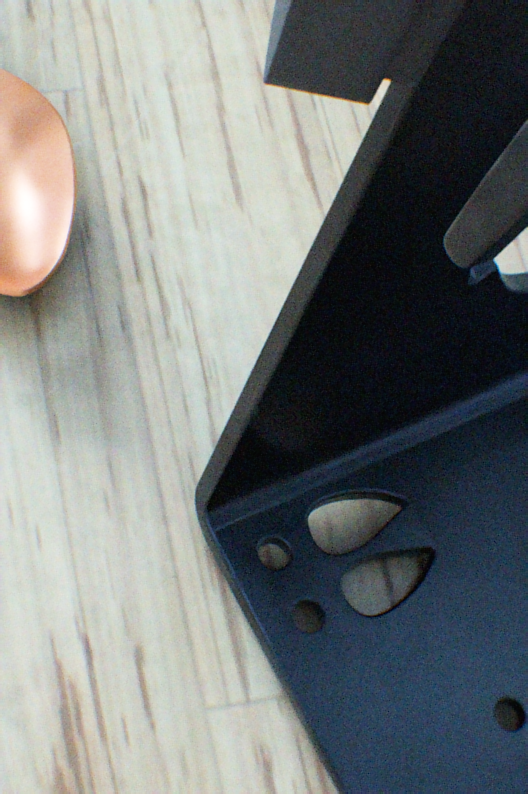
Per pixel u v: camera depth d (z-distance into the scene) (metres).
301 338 0.130
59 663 0.154
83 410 0.169
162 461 0.168
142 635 0.158
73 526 0.162
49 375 0.170
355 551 0.164
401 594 0.167
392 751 0.154
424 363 0.155
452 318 0.147
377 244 0.121
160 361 0.174
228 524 0.162
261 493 0.163
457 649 0.161
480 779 0.154
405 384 0.158
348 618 0.160
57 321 0.173
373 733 0.154
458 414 0.174
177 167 0.187
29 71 0.189
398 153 0.107
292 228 0.187
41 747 0.150
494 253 0.084
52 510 0.162
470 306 0.146
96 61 0.192
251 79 0.197
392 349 0.146
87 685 0.154
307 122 0.195
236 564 0.160
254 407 0.140
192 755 0.153
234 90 0.195
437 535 0.167
